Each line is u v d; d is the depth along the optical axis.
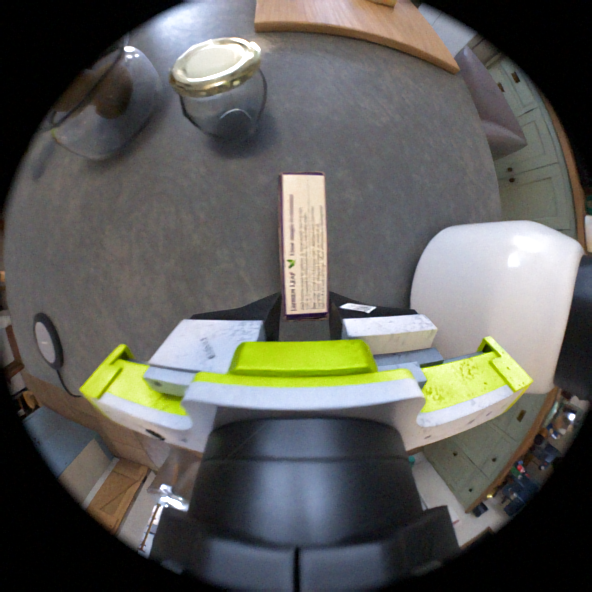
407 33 0.120
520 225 0.087
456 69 0.141
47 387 0.931
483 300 0.099
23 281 0.123
